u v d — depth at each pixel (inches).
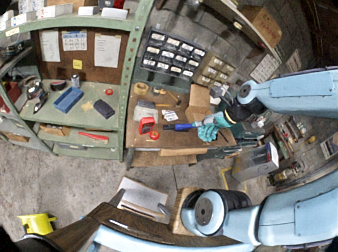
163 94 39.56
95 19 8.14
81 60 24.45
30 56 14.36
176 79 39.61
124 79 16.43
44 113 18.41
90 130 33.68
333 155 30.80
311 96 3.42
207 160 71.69
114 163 48.55
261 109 9.03
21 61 12.90
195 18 22.65
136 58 30.22
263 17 14.49
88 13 8.19
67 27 15.09
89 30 18.64
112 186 41.71
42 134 23.71
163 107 35.49
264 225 3.33
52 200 23.65
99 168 43.81
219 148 44.63
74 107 24.09
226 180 67.02
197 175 62.12
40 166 28.03
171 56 25.51
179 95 43.11
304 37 21.26
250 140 52.96
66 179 32.92
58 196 26.45
